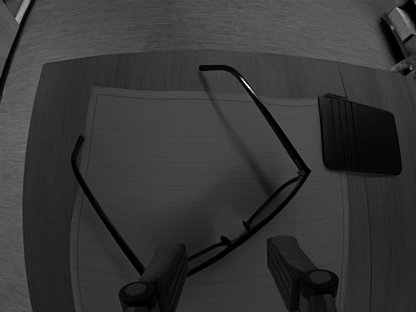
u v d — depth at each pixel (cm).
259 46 133.1
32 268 15.8
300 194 20.0
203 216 18.7
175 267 8.0
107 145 19.1
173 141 19.8
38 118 19.2
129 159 19.1
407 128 23.8
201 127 20.5
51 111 19.5
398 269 19.2
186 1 137.2
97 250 17.0
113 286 16.4
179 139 19.9
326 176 20.7
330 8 154.2
